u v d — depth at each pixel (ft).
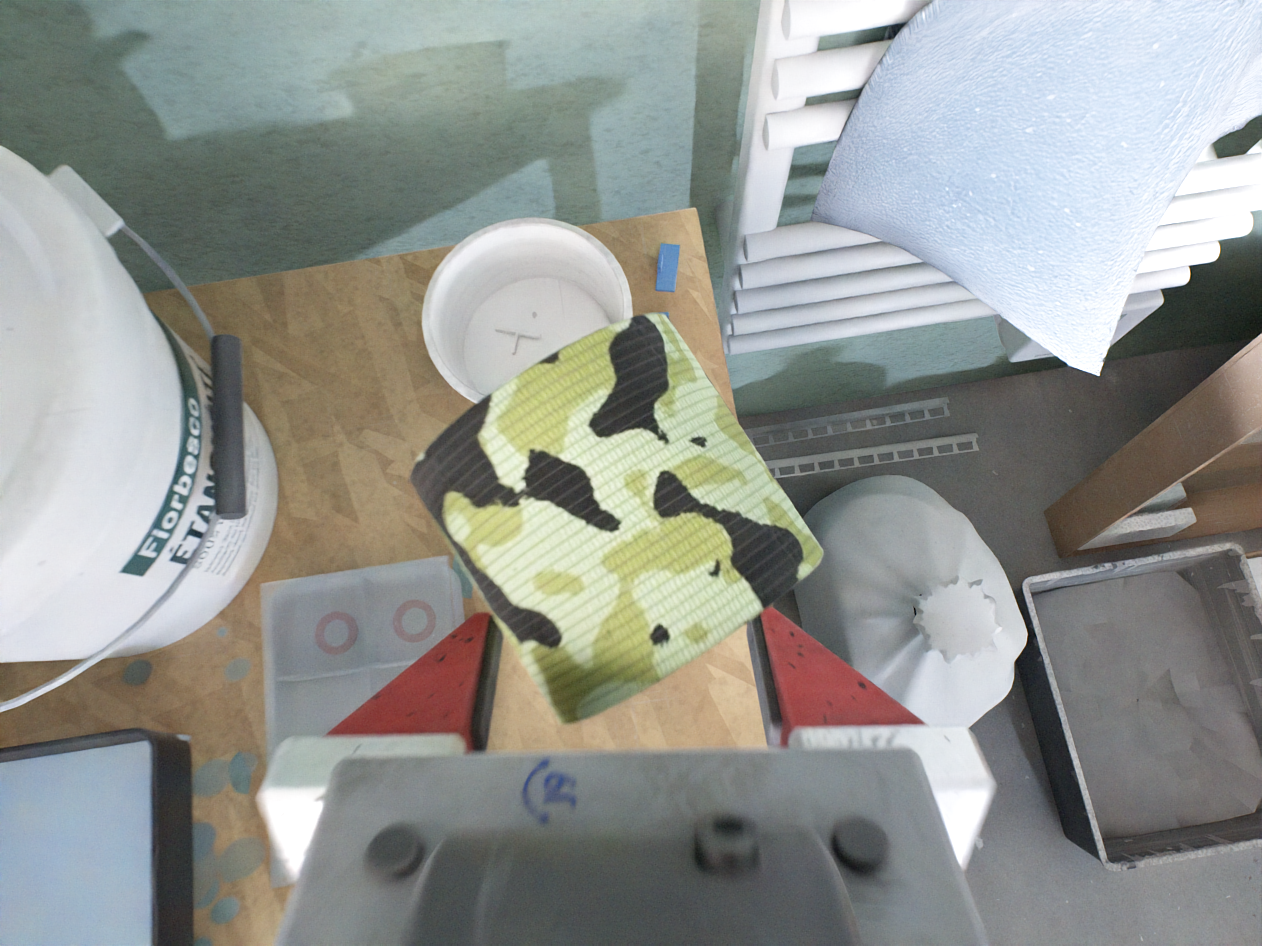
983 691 3.342
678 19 1.764
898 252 2.193
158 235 2.203
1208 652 3.818
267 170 2.025
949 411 4.309
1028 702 3.900
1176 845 3.451
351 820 0.318
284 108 1.841
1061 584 3.842
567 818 0.318
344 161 2.034
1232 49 1.318
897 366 3.967
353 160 2.035
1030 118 1.504
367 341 1.693
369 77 1.792
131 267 2.321
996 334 3.759
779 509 0.449
